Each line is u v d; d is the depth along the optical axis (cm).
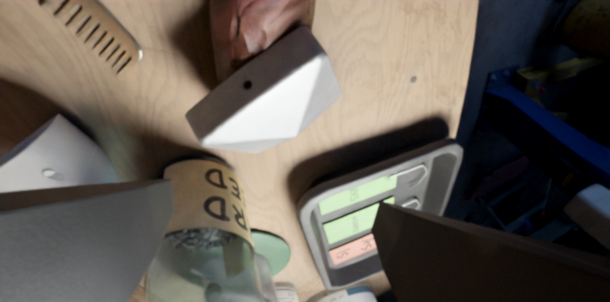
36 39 14.0
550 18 137.7
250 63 15.2
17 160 12.9
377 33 22.6
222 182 23.3
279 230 36.9
